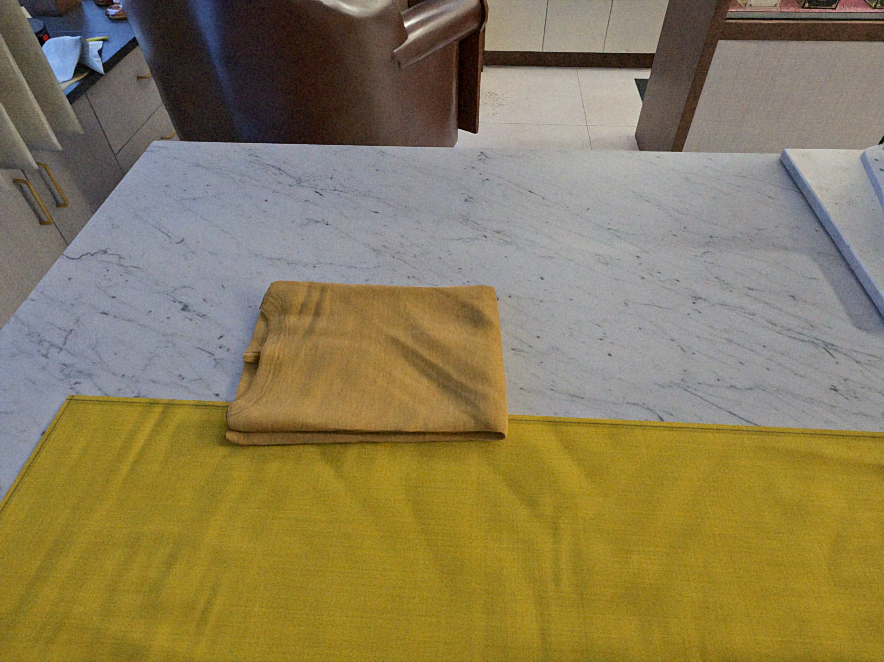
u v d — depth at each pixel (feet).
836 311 1.772
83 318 1.793
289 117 4.392
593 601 1.198
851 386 1.576
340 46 4.134
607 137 8.345
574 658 1.127
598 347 1.684
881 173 2.152
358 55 4.251
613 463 1.418
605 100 9.143
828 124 6.349
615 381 1.597
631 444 1.454
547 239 2.035
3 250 4.806
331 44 4.095
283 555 1.272
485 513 1.333
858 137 6.428
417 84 4.871
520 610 1.188
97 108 5.862
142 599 1.213
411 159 2.417
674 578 1.228
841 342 1.685
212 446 1.466
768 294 1.828
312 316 1.744
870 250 1.895
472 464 1.421
